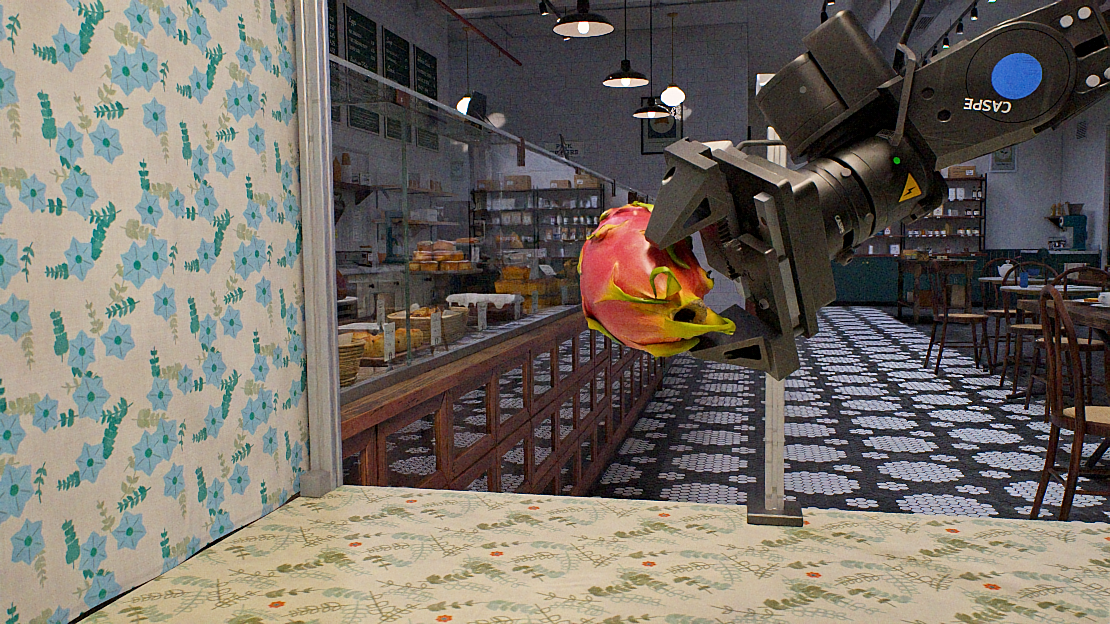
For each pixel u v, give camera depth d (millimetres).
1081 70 448
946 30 10511
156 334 815
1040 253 6649
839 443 4548
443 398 1785
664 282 470
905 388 6210
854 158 498
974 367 7187
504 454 2229
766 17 9802
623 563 835
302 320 1101
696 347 509
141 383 797
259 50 989
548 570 820
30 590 673
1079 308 3735
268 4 1010
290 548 888
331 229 1087
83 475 736
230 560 856
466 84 10768
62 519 710
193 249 878
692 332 459
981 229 13826
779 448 952
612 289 477
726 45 10064
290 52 1068
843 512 984
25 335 668
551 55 10512
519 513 995
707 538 903
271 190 1016
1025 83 448
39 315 684
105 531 760
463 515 990
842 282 13985
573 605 740
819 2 9212
